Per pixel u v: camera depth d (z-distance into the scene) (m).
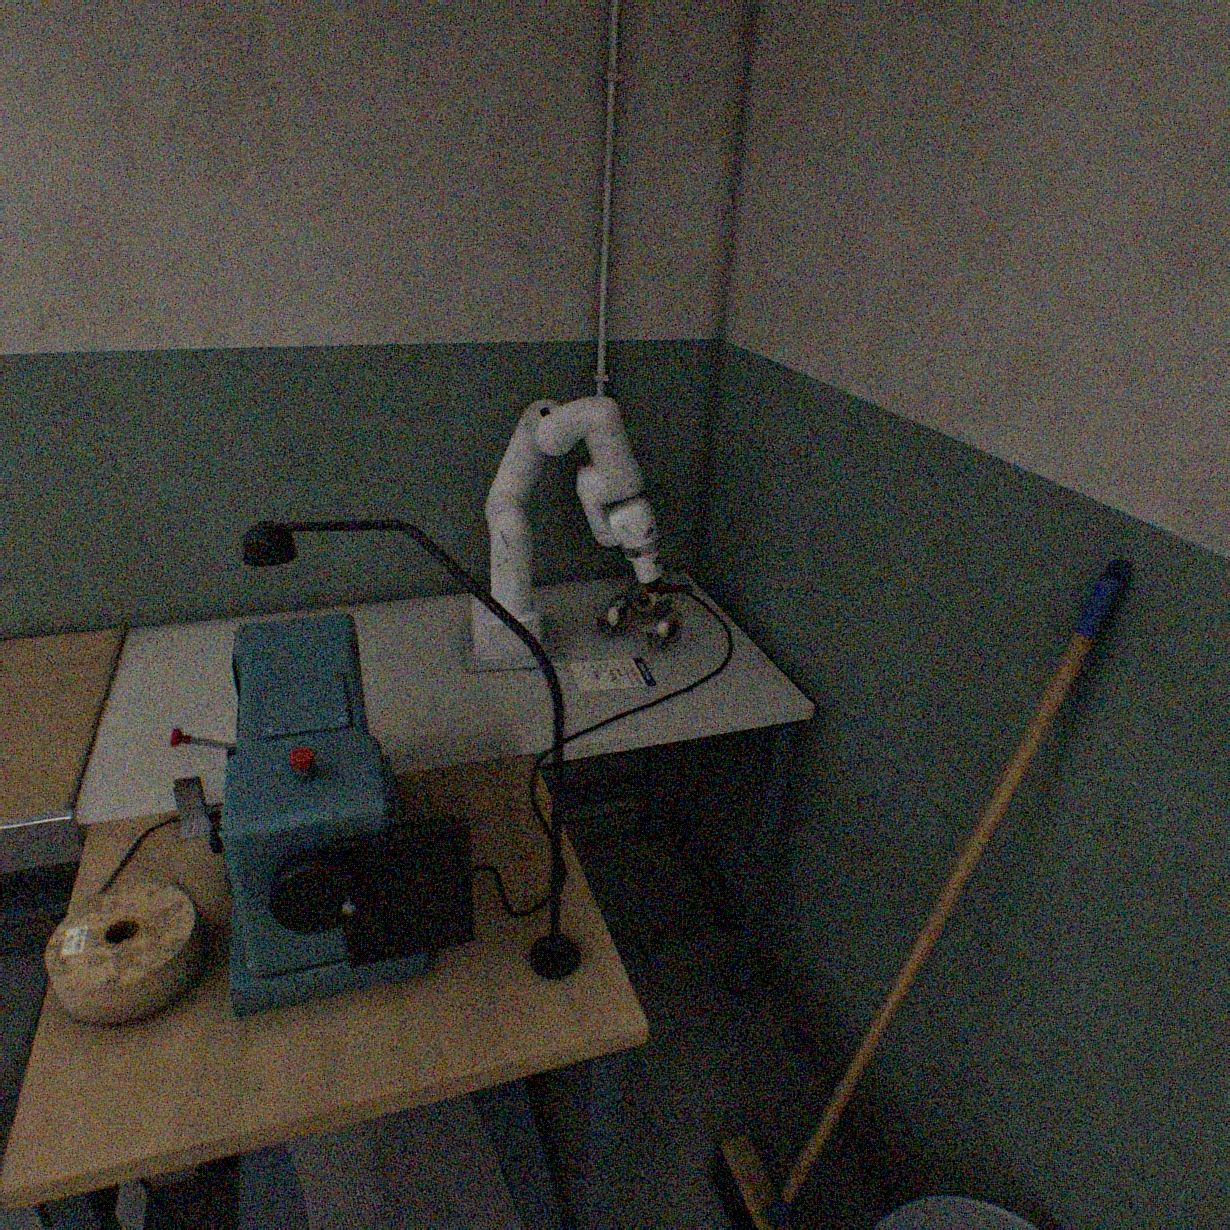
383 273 1.609
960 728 1.294
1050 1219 1.213
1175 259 0.891
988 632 1.216
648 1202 1.561
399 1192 1.357
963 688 1.278
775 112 1.579
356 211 1.548
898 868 1.481
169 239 1.472
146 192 1.431
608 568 2.054
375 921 0.957
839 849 1.657
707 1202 1.566
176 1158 0.842
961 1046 1.368
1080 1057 1.133
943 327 1.232
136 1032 0.946
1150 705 0.980
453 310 1.679
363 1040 0.954
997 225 1.114
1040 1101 1.211
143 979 0.935
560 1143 1.652
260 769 0.944
